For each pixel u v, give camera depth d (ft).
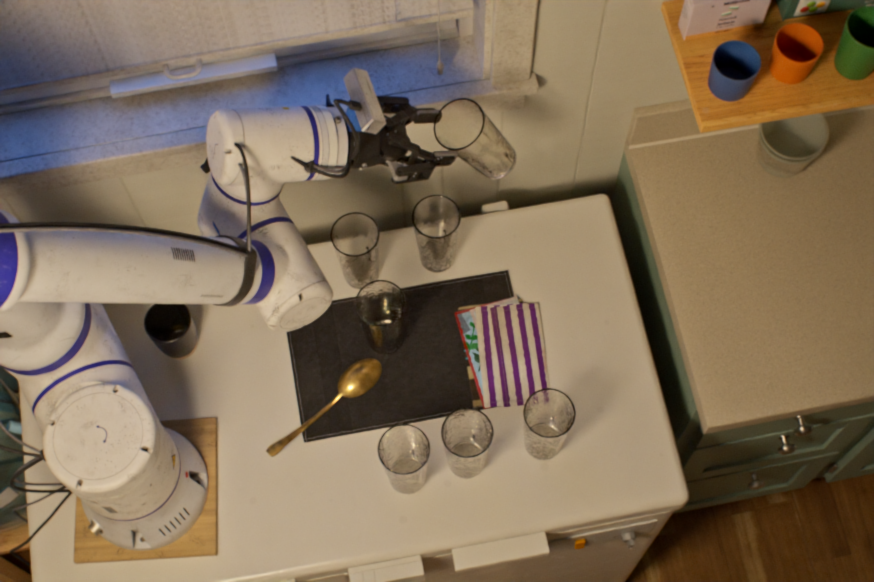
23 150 6.191
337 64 6.359
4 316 5.141
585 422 6.555
